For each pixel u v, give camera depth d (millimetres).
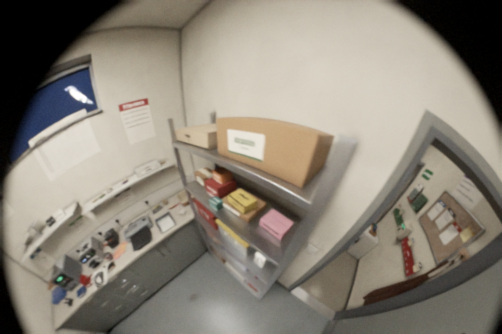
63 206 381
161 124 898
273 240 705
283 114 522
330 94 334
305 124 491
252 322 1371
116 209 933
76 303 368
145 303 1242
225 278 1746
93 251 635
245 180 1027
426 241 663
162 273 1322
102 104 337
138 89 497
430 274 479
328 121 417
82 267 602
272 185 361
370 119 298
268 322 1385
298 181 344
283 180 373
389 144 300
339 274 1914
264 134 316
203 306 1425
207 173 967
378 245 1641
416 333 279
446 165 491
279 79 401
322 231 790
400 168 310
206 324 1272
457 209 342
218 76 542
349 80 250
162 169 1161
